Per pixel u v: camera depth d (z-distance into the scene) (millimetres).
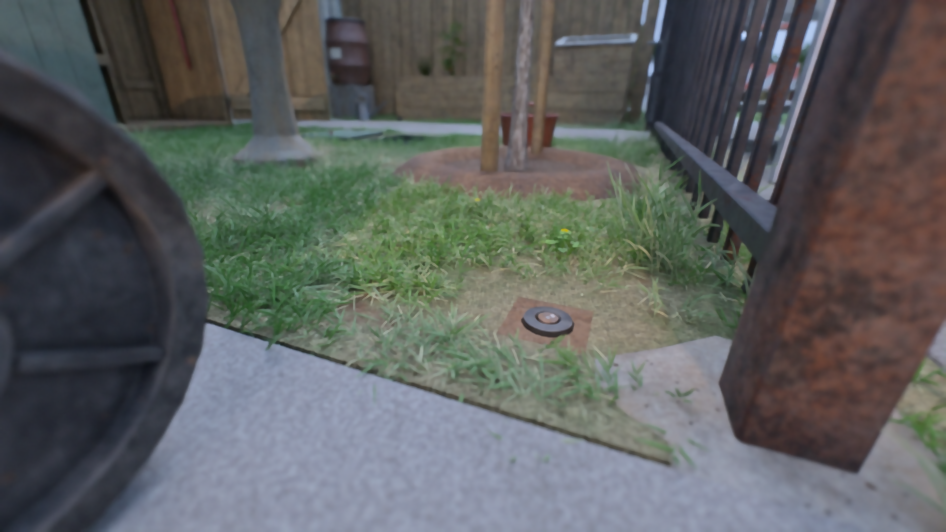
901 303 201
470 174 1024
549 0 1353
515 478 232
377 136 2539
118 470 201
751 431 256
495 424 271
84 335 190
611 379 305
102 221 190
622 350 379
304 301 422
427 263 575
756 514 214
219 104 2900
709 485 229
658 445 255
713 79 847
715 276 544
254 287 437
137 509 212
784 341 229
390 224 693
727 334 407
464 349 371
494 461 243
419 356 332
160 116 3129
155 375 217
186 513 210
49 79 157
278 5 1282
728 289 506
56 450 186
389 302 463
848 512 219
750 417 253
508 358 328
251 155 1327
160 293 217
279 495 221
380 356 350
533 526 206
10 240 155
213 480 229
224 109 2849
